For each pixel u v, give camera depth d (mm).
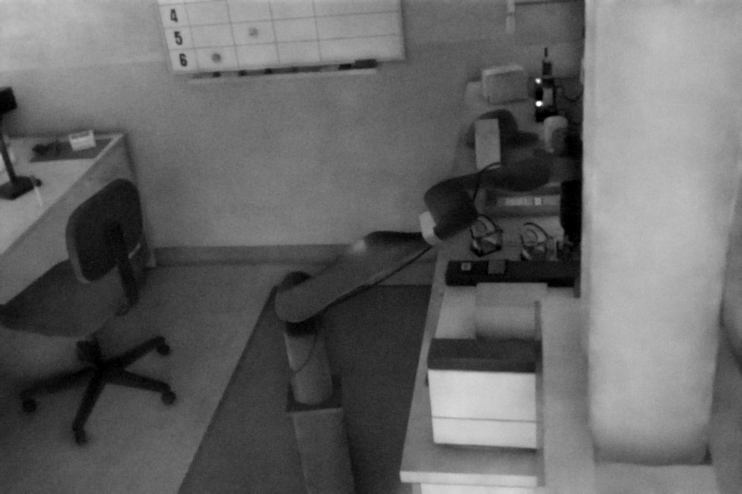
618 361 918
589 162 1017
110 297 3289
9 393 3694
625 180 814
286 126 4019
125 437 3352
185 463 3183
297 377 2081
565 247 2053
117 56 3984
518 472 1712
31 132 4269
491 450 1775
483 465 1740
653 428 938
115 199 3126
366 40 3732
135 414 3469
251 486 3034
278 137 4055
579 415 1051
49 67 4071
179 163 4216
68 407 3560
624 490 940
